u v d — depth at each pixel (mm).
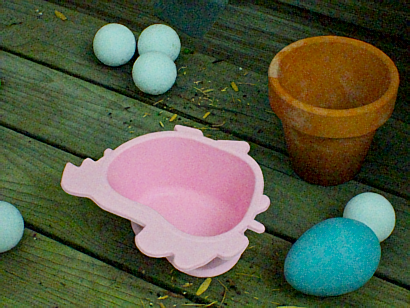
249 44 1113
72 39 1098
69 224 894
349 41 919
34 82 1043
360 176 939
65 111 1009
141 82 1002
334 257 794
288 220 897
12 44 1091
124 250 871
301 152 903
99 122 996
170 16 429
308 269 798
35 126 992
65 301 830
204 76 1049
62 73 1054
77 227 892
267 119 998
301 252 804
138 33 1105
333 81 940
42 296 834
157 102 1016
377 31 1026
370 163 950
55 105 1015
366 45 913
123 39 1035
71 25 1117
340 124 851
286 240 889
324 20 1050
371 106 850
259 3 1080
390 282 853
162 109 1020
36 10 1139
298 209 907
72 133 984
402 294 834
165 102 1018
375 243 810
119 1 1175
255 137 980
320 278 797
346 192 922
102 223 895
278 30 1085
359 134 863
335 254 794
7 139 978
